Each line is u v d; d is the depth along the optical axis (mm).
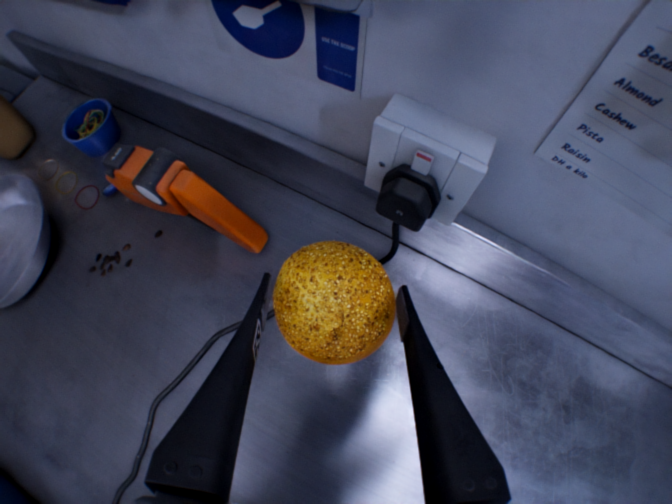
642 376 356
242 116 372
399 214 274
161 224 425
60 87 526
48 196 442
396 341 377
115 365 362
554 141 212
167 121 450
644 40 128
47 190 446
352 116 303
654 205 199
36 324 375
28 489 306
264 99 344
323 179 381
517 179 263
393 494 321
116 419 341
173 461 104
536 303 367
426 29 194
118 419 341
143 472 322
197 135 443
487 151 234
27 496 303
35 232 421
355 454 336
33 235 419
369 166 290
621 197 213
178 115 418
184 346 373
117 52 390
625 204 215
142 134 477
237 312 387
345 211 421
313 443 339
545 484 318
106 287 395
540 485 318
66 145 475
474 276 393
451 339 378
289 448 337
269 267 406
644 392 349
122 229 423
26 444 323
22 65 622
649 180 187
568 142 205
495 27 170
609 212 233
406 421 347
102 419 340
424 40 202
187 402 351
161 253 411
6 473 311
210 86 368
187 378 360
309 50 255
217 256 410
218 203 353
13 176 386
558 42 156
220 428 119
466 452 119
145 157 348
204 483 101
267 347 374
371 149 269
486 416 348
